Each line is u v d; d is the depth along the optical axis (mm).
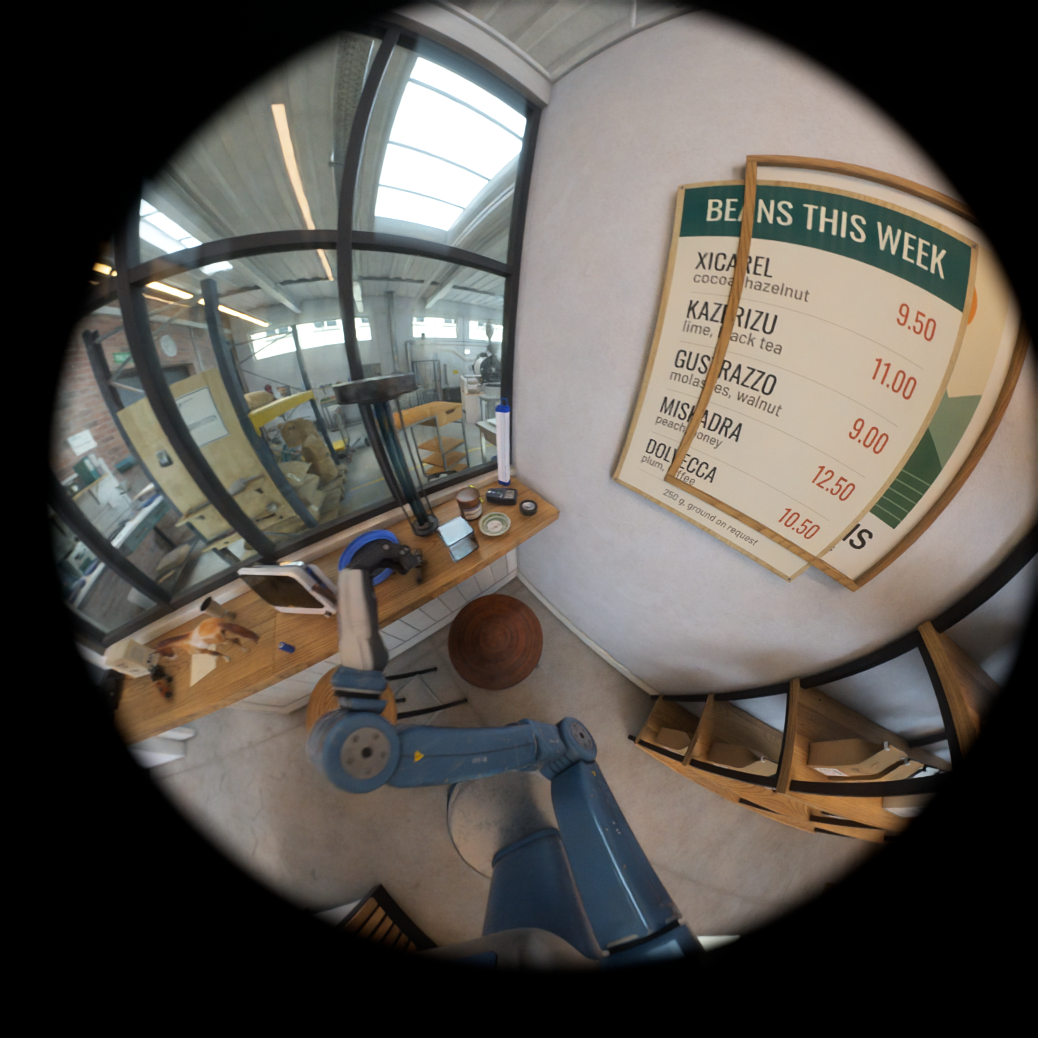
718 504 293
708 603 371
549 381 511
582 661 901
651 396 325
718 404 245
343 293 181
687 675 481
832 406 114
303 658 141
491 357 5146
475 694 678
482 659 427
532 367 534
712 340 210
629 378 355
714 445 272
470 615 537
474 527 540
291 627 170
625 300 283
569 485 611
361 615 134
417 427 3957
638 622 597
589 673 838
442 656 816
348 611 132
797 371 138
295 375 2471
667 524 408
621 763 395
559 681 795
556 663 885
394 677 419
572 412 497
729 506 278
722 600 339
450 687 680
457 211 1214
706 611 379
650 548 465
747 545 266
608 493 510
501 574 1200
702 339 220
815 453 150
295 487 955
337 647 198
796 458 175
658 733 455
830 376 103
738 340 183
